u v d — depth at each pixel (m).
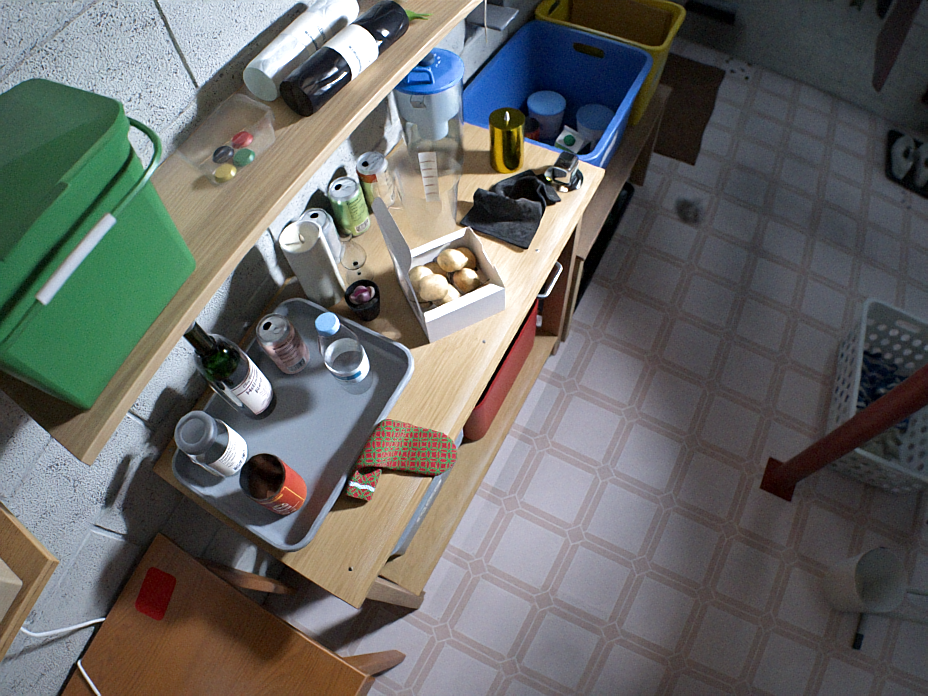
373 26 0.721
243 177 0.675
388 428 0.898
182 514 1.073
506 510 1.731
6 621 0.465
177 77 0.660
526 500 1.742
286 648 0.894
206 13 0.648
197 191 0.670
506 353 1.785
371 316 1.031
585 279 2.089
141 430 0.879
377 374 0.997
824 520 1.656
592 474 1.770
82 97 0.431
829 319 1.985
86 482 0.794
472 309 0.992
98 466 0.809
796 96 2.575
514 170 1.195
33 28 0.455
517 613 1.591
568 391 1.899
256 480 0.864
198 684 0.863
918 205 2.240
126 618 0.913
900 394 1.077
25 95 0.446
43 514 0.725
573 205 1.155
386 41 0.745
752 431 1.806
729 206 2.239
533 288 1.067
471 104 1.412
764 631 1.519
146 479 0.932
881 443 1.733
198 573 0.953
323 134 0.702
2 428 0.614
